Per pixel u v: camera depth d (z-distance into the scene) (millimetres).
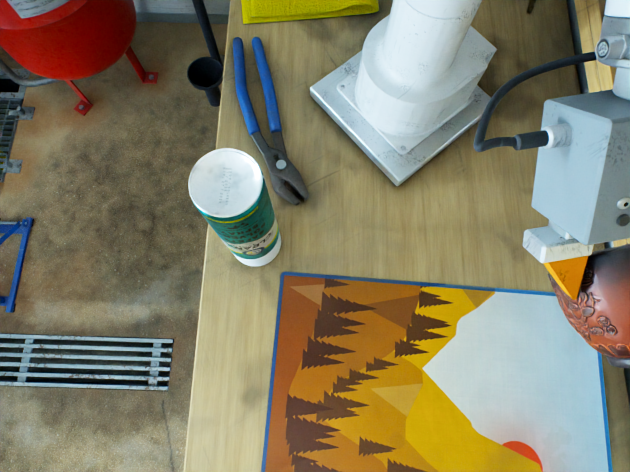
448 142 547
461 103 540
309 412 476
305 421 473
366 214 538
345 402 479
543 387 484
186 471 460
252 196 351
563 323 503
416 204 542
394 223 535
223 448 466
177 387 1296
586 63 395
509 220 537
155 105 1552
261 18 613
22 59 1210
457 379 486
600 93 222
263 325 501
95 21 1159
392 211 540
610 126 185
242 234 387
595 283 250
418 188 548
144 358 1319
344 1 608
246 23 612
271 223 422
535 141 209
